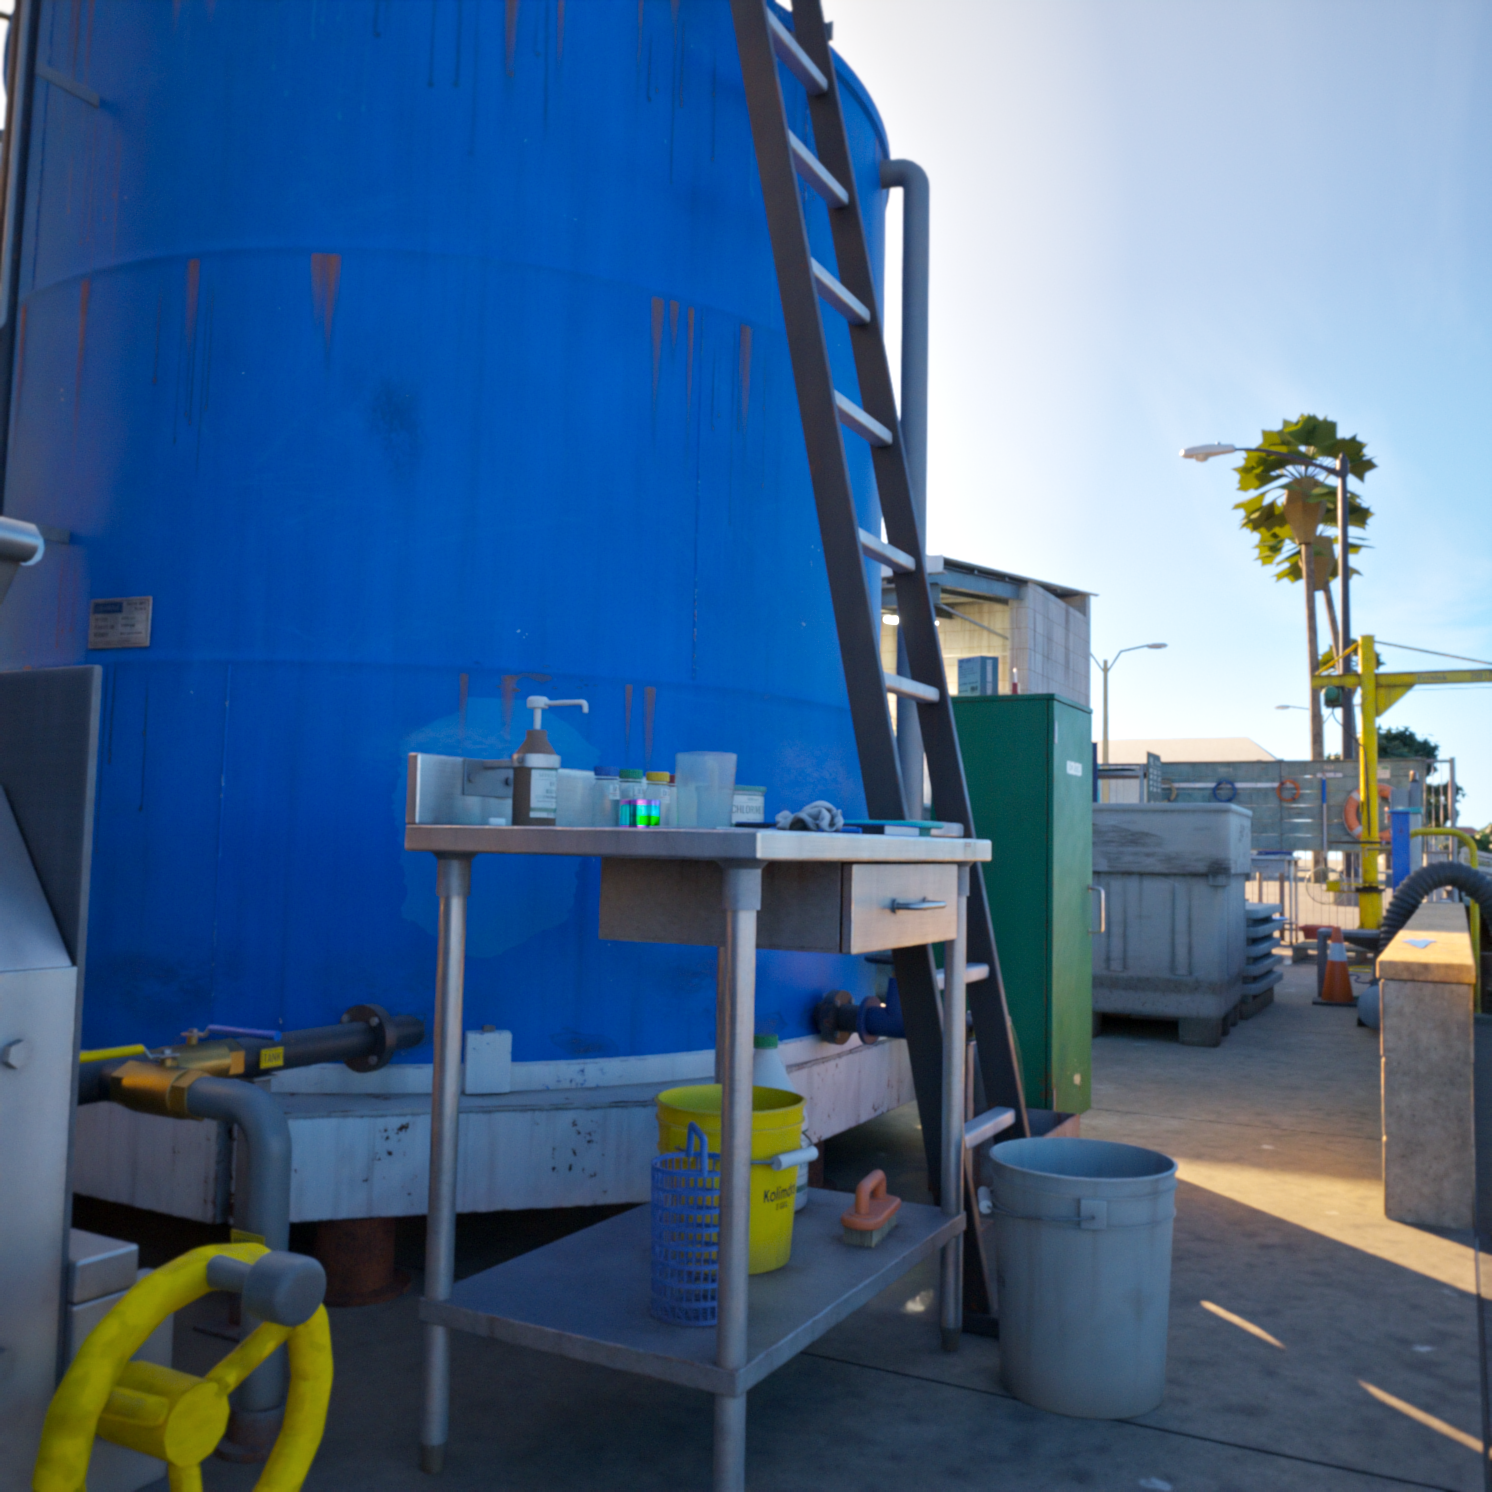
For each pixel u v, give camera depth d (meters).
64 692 0.572
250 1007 2.677
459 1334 2.311
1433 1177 3.137
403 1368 2.155
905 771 3.623
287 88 2.829
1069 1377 2.025
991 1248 2.884
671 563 2.967
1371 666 12.550
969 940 2.833
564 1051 2.779
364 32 2.834
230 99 2.847
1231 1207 3.258
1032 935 3.651
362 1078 2.659
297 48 2.835
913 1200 3.268
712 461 3.048
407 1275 2.581
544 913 2.780
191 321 2.822
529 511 2.825
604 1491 1.759
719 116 3.109
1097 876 6.219
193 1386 0.537
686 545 2.992
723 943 2.000
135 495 2.828
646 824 2.038
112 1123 2.568
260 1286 0.510
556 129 2.901
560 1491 1.757
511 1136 2.575
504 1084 2.685
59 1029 0.545
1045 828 3.658
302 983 2.678
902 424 3.714
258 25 2.850
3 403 2.745
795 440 3.249
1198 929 6.010
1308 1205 3.289
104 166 2.948
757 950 3.078
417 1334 2.306
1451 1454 1.914
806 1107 3.164
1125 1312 2.023
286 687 2.725
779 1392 2.095
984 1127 2.579
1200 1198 3.339
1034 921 3.652
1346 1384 2.167
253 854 2.702
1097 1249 2.022
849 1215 2.119
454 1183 1.834
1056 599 13.910
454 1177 1.834
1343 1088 4.983
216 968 2.691
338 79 2.825
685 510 2.995
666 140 3.019
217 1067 2.237
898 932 2.058
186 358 2.818
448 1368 1.815
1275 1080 5.135
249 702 2.728
